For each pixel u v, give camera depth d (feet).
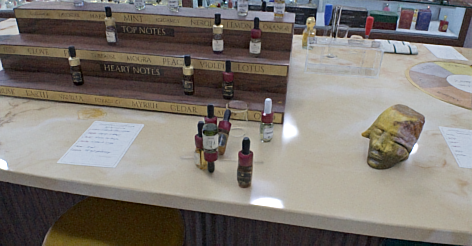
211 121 2.037
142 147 2.133
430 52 3.847
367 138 2.262
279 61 2.550
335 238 3.230
